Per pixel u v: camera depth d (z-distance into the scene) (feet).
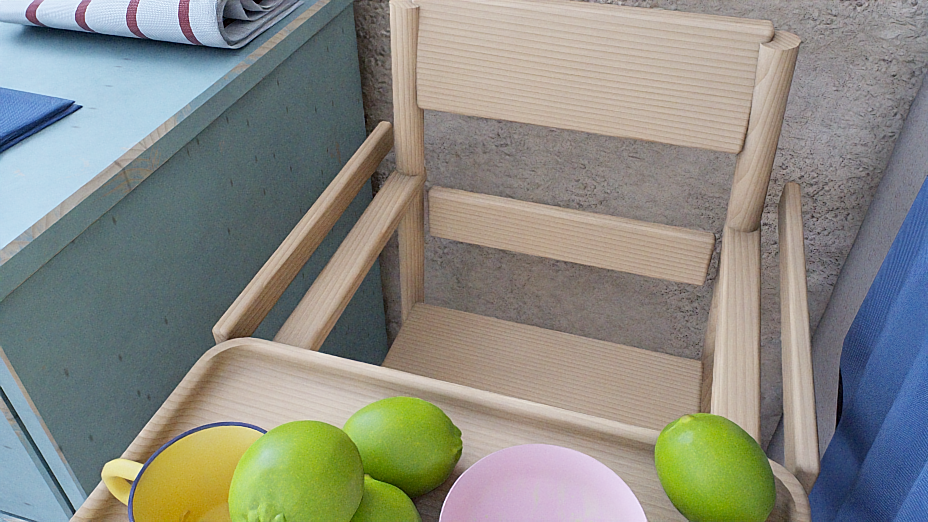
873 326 1.774
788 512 1.388
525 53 2.041
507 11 1.983
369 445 1.338
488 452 1.540
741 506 1.278
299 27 2.309
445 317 2.762
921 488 1.243
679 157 2.843
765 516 1.311
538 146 3.023
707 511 1.297
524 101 2.131
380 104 3.112
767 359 3.336
